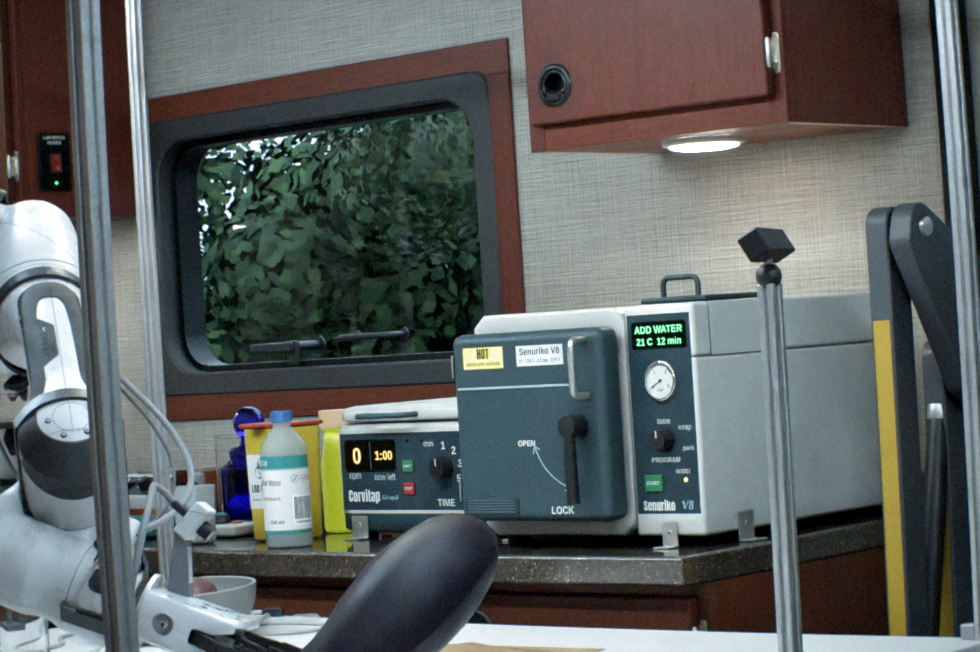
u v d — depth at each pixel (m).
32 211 2.607
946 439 3.460
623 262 4.164
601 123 3.777
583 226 4.217
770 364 2.671
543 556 3.485
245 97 4.737
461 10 4.376
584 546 3.585
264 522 3.906
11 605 2.358
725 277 4.028
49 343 2.425
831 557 3.586
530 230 4.293
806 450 3.618
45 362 2.405
